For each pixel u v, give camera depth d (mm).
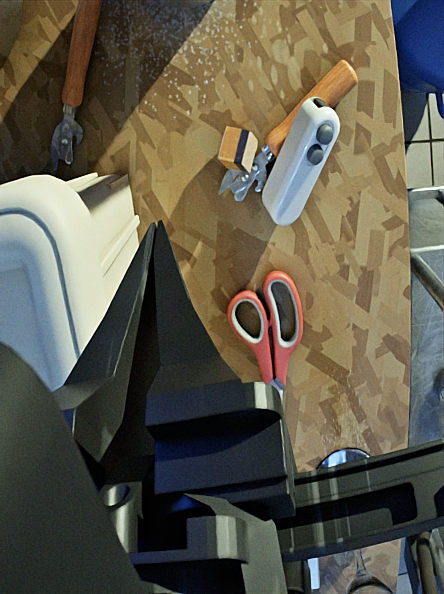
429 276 658
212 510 99
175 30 432
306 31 424
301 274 493
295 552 106
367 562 601
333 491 111
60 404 113
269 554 95
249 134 430
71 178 480
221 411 99
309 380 527
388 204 466
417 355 788
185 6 405
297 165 417
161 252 156
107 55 442
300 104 429
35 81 452
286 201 436
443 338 776
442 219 858
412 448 111
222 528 88
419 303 762
